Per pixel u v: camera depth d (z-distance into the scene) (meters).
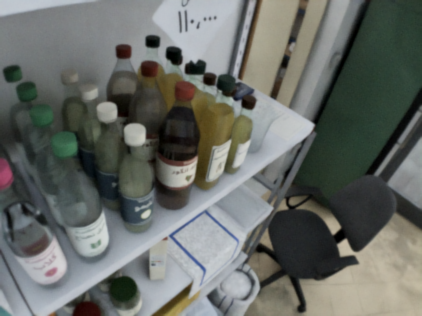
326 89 2.174
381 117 1.898
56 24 0.531
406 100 1.721
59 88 0.625
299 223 1.772
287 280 2.006
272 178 2.610
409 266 2.223
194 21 0.296
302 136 0.904
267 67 2.071
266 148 0.808
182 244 1.059
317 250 1.642
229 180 0.692
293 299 1.899
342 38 1.789
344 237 1.733
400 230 2.530
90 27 0.592
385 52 1.694
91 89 0.465
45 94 0.607
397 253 2.316
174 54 0.548
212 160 0.582
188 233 1.099
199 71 0.522
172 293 0.917
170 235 1.079
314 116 2.360
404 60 1.626
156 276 0.924
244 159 0.757
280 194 1.251
